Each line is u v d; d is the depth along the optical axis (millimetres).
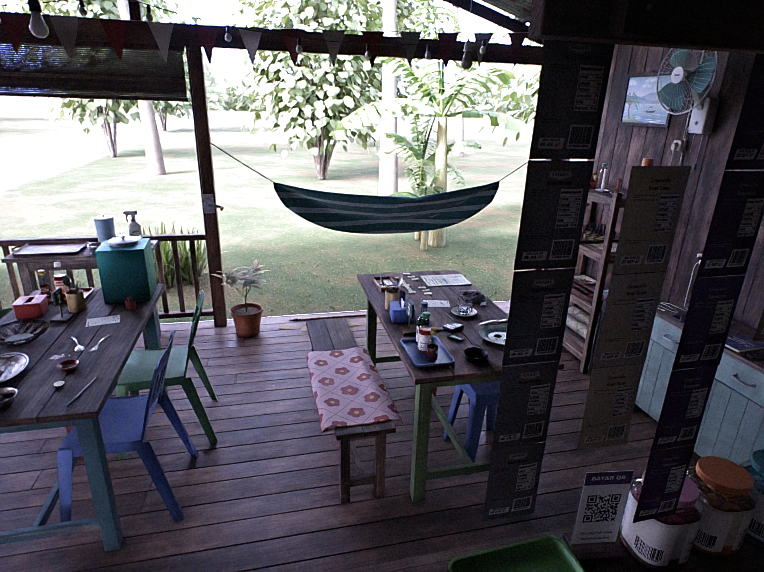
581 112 458
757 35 437
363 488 2466
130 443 2103
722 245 552
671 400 622
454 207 4351
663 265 547
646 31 391
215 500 2364
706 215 2947
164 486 2181
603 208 3847
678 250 3163
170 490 2199
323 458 2666
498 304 4828
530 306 521
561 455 2745
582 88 450
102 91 3428
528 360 550
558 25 393
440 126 6260
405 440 2829
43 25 1817
